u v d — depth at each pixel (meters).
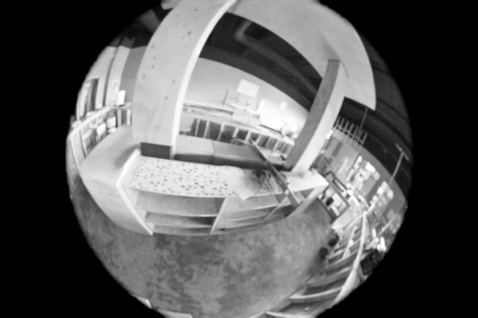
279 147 3.743
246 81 5.288
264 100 6.304
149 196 0.641
